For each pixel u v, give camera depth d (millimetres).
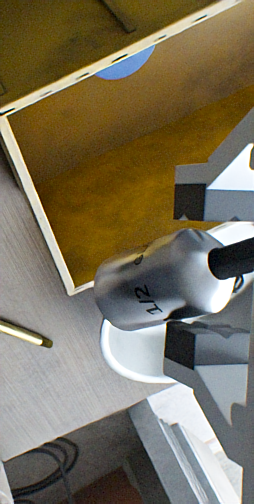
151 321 190
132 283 186
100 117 317
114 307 195
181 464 2230
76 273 292
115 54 211
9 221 352
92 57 212
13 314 407
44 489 2545
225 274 171
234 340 172
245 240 166
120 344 408
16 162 231
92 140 325
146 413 2230
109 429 2352
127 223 300
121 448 2475
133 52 213
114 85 307
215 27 300
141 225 296
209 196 165
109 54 211
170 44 300
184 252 175
